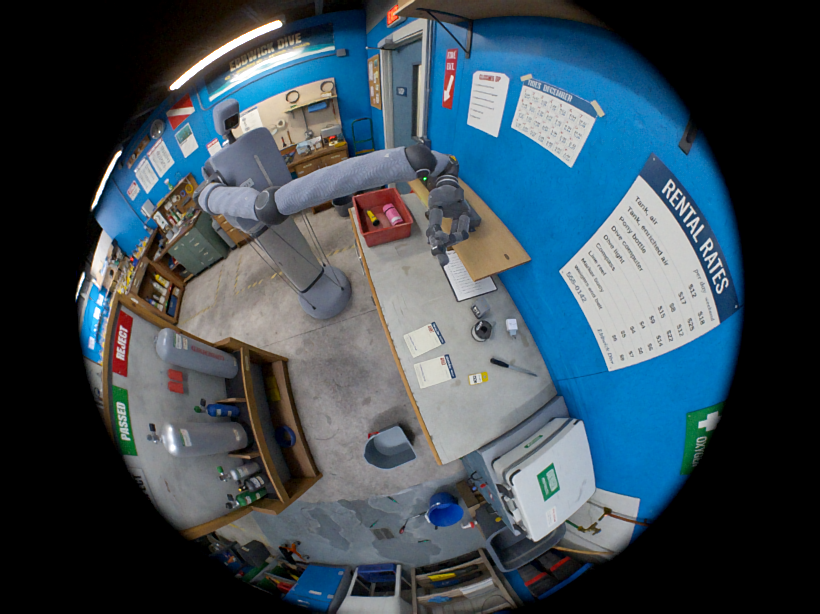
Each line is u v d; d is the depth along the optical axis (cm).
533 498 27.6
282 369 137.9
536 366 69.0
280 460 93.3
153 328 33.9
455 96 57.4
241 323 166.6
